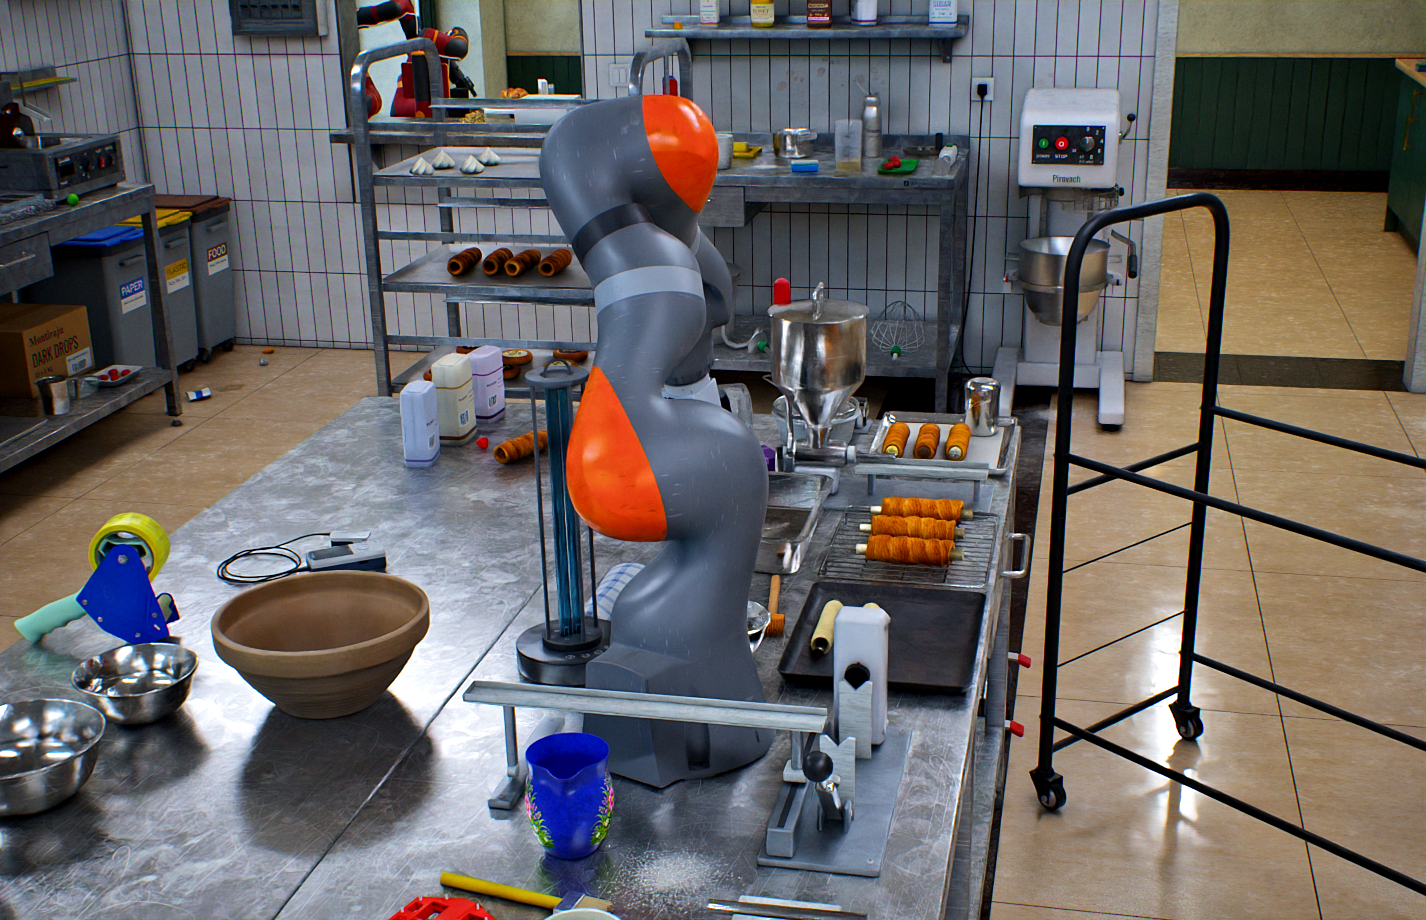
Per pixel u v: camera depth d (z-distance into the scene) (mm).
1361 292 7997
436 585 2667
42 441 5511
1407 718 3995
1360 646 4369
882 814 1973
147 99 7158
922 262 6698
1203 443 3677
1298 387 6557
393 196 7074
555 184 2109
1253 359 6940
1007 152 6483
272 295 7349
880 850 1900
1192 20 10614
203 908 1834
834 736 2135
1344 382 6607
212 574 2727
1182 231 9421
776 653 2411
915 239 6673
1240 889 3339
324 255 7234
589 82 6733
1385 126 10576
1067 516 5288
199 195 7149
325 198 7142
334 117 7010
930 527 2707
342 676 2172
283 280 7314
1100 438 6009
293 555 2798
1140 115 6334
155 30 7045
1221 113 10755
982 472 2920
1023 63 6359
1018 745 3906
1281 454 5810
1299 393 6480
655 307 2040
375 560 2730
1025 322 6454
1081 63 6315
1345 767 3783
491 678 2352
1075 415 6269
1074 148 5724
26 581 4944
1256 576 4813
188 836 1974
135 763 2141
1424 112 8345
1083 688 4173
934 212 6621
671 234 2242
